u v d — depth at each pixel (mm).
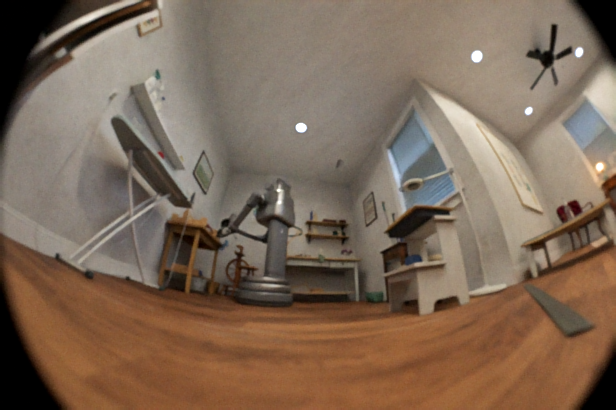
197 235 1699
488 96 1928
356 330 530
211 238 2030
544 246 852
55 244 302
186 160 1911
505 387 65
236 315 721
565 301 141
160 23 667
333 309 1410
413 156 2209
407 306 1144
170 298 763
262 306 1400
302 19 1412
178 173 1773
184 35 1047
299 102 2510
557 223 1636
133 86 738
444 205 1552
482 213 1123
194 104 1773
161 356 150
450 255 793
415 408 95
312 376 198
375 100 2435
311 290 2845
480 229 1127
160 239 1498
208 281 2575
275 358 263
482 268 911
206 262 2815
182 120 1618
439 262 747
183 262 2004
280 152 3505
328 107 2596
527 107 1776
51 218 287
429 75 1920
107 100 564
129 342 139
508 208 1080
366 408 112
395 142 2649
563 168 1491
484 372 109
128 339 146
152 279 1294
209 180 2717
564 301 144
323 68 2016
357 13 1326
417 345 289
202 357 199
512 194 1243
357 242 3682
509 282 776
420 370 176
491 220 1030
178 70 1228
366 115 2703
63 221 376
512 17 693
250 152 3467
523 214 1160
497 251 939
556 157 1628
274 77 2110
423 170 2007
